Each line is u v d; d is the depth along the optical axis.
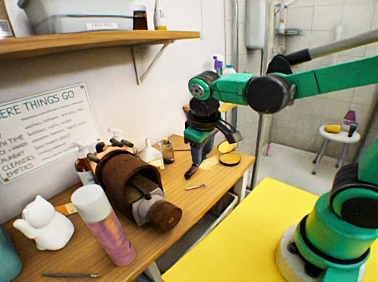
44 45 0.259
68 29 0.300
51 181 0.517
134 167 0.380
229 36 0.972
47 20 0.284
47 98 0.449
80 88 0.508
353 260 0.223
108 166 0.404
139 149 0.753
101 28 0.344
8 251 0.296
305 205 0.442
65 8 0.279
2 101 0.375
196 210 0.466
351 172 0.213
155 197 0.414
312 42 1.409
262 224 0.407
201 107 0.307
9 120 0.395
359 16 1.130
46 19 0.284
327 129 1.387
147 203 0.399
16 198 0.450
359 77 0.172
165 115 0.807
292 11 1.379
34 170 0.470
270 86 0.209
